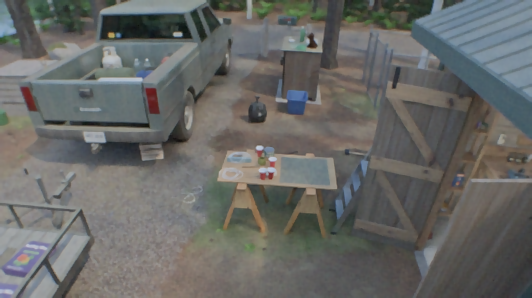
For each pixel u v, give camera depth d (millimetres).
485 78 1952
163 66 4449
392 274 3450
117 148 5338
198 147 5387
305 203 3557
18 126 5981
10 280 2676
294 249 3709
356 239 3848
